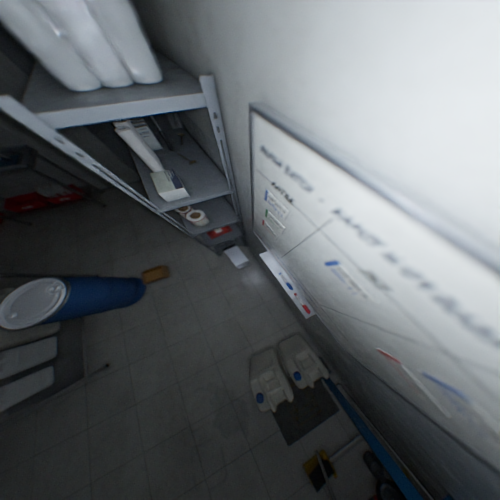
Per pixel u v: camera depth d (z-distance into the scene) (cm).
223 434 112.7
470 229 11.5
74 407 119.1
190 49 34.7
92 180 224.9
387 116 12.3
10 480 101.3
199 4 24.0
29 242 194.3
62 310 95.5
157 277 172.3
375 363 39.5
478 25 7.6
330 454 108.5
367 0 10.0
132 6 54.0
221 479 102.4
